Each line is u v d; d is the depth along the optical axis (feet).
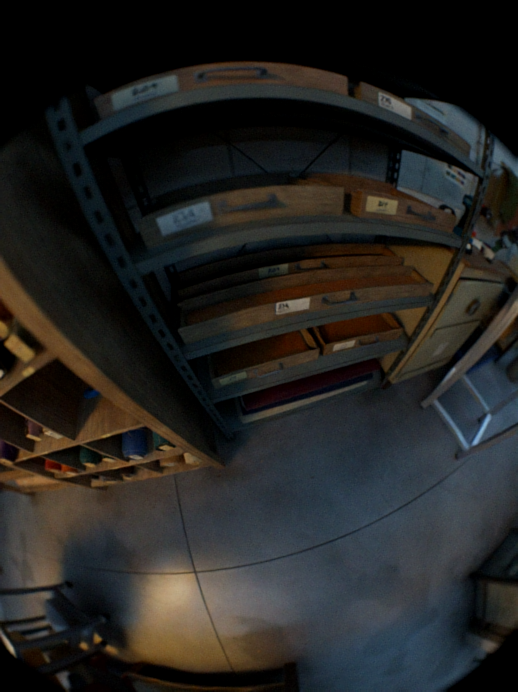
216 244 1.066
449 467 3.132
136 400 1.322
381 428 3.791
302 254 2.325
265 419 3.717
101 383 1.047
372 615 2.062
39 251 0.572
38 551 2.812
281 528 3.198
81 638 1.319
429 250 1.794
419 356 3.001
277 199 0.982
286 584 2.688
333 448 3.751
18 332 0.620
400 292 1.841
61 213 0.667
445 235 1.082
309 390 3.296
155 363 2.195
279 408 3.611
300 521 3.218
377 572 2.518
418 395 3.989
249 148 1.232
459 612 1.321
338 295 1.765
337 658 1.635
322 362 2.704
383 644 1.580
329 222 1.045
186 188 1.380
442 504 2.825
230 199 0.938
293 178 1.365
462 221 1.167
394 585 2.293
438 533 2.565
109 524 3.358
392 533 2.824
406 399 3.990
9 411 1.327
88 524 3.339
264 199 0.972
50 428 1.305
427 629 1.430
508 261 2.297
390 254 2.254
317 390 3.453
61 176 0.514
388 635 1.685
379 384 3.777
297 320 1.854
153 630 2.182
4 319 0.616
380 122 0.479
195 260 2.359
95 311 1.172
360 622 2.035
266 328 1.841
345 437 3.816
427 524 2.726
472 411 3.553
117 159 0.931
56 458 1.933
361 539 2.894
